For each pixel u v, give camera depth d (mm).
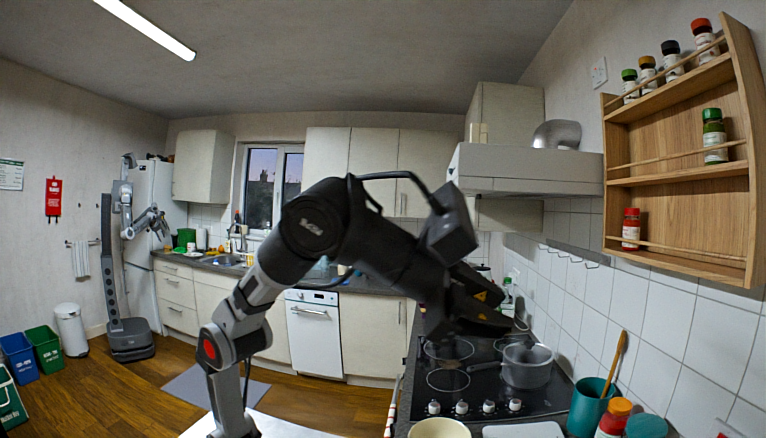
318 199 222
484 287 313
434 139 2230
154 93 1582
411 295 260
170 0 702
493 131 1285
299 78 1746
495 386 808
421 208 2192
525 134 1296
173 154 2135
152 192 1792
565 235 1038
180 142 2049
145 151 2012
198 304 1760
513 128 1293
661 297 504
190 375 1360
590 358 742
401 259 249
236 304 259
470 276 313
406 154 2208
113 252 1539
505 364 804
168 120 2326
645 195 603
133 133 1808
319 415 1444
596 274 793
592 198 857
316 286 311
